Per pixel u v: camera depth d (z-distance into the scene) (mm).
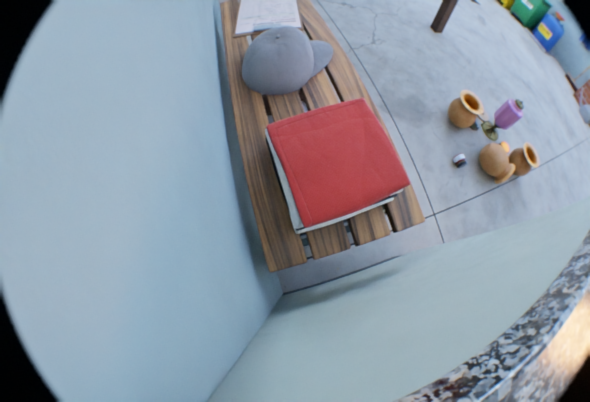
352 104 436
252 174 483
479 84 1210
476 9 1665
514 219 945
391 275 454
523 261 157
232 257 320
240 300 287
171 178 184
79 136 73
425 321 156
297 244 446
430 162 1010
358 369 120
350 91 555
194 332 141
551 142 1138
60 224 55
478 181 995
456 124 1034
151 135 157
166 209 162
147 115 153
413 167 998
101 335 59
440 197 963
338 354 154
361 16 1335
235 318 242
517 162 928
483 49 1367
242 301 295
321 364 144
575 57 1298
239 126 516
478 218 940
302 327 269
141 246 115
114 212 96
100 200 86
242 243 416
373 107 543
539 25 1510
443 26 1282
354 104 436
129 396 54
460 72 1225
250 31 617
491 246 290
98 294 67
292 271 860
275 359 175
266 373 146
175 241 163
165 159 178
